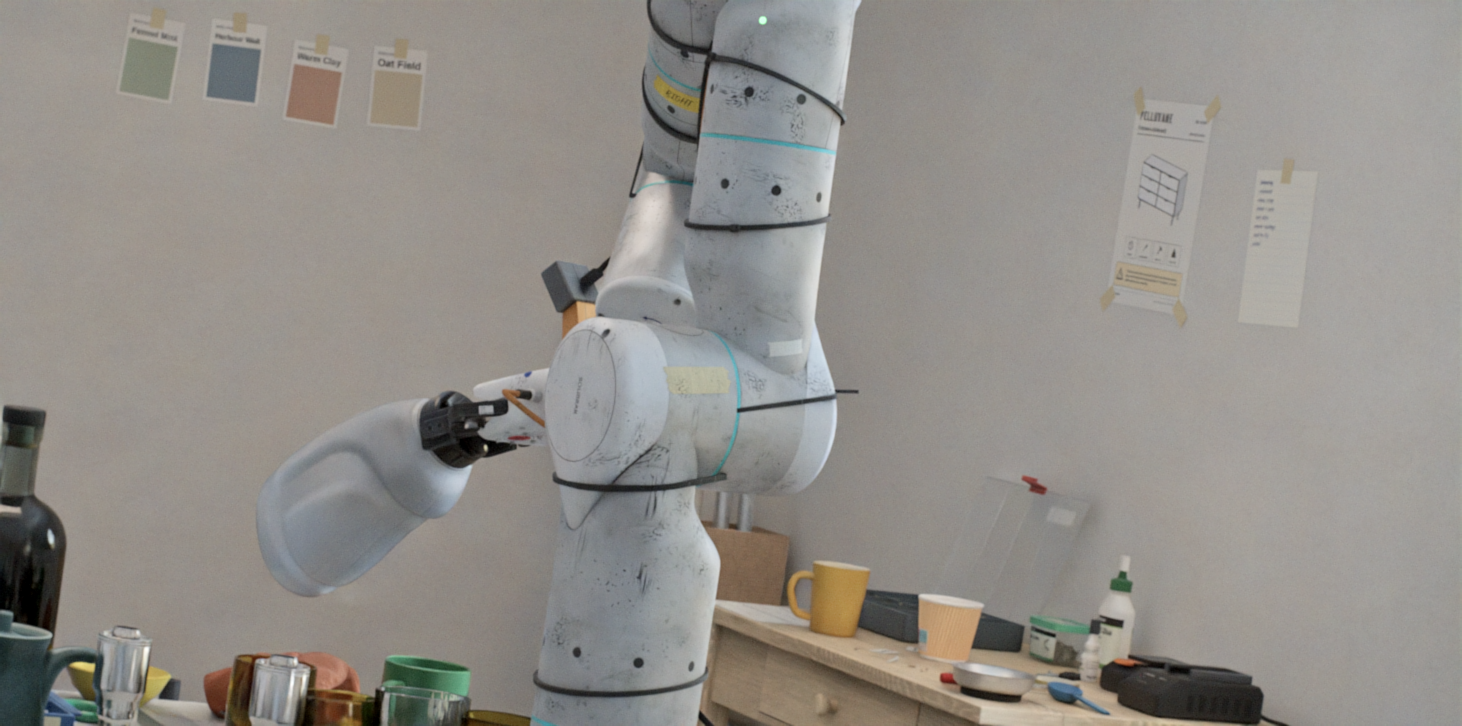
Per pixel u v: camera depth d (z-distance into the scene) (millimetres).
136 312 6239
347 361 6404
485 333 6506
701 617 2721
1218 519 4984
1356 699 4640
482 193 6481
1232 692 4708
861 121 6110
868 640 5098
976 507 5499
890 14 6061
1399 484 4614
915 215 5895
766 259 2731
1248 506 4921
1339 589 4704
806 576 5097
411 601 6492
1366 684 4624
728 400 2710
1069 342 5405
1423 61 4676
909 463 5811
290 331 6356
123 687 3124
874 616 5215
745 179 2731
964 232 5739
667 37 2904
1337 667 4687
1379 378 4681
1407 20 4718
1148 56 5298
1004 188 5640
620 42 6565
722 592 6032
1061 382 5412
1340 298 4783
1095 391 5321
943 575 5666
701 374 2701
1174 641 5046
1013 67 5660
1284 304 4899
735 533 6032
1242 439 4954
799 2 2736
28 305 6159
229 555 6345
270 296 6336
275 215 6327
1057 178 5495
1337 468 4742
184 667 6328
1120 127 5346
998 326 5605
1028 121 5597
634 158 6596
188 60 6238
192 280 6275
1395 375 4650
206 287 6286
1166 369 5152
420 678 3357
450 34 6430
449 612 6524
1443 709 4471
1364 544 4667
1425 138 4652
